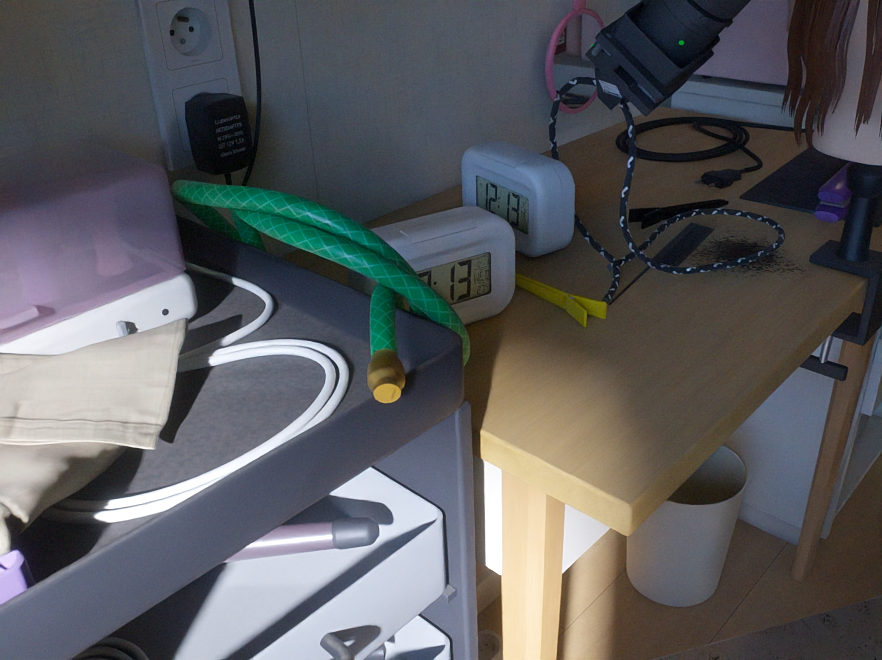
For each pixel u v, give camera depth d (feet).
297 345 1.734
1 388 1.423
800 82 2.097
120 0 2.069
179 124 2.275
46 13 1.947
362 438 1.382
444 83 3.032
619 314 2.203
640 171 3.255
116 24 2.082
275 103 2.520
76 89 2.061
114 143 2.183
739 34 3.864
